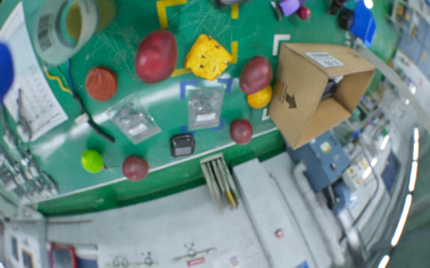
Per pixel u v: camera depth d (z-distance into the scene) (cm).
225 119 42.1
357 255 108.0
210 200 227.3
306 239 170.1
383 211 146.4
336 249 128.4
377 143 262.9
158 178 205.9
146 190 221.4
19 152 13.9
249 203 196.0
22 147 14.3
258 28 24.9
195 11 19.3
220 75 31.0
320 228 165.6
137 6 15.1
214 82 31.8
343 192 160.5
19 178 15.8
